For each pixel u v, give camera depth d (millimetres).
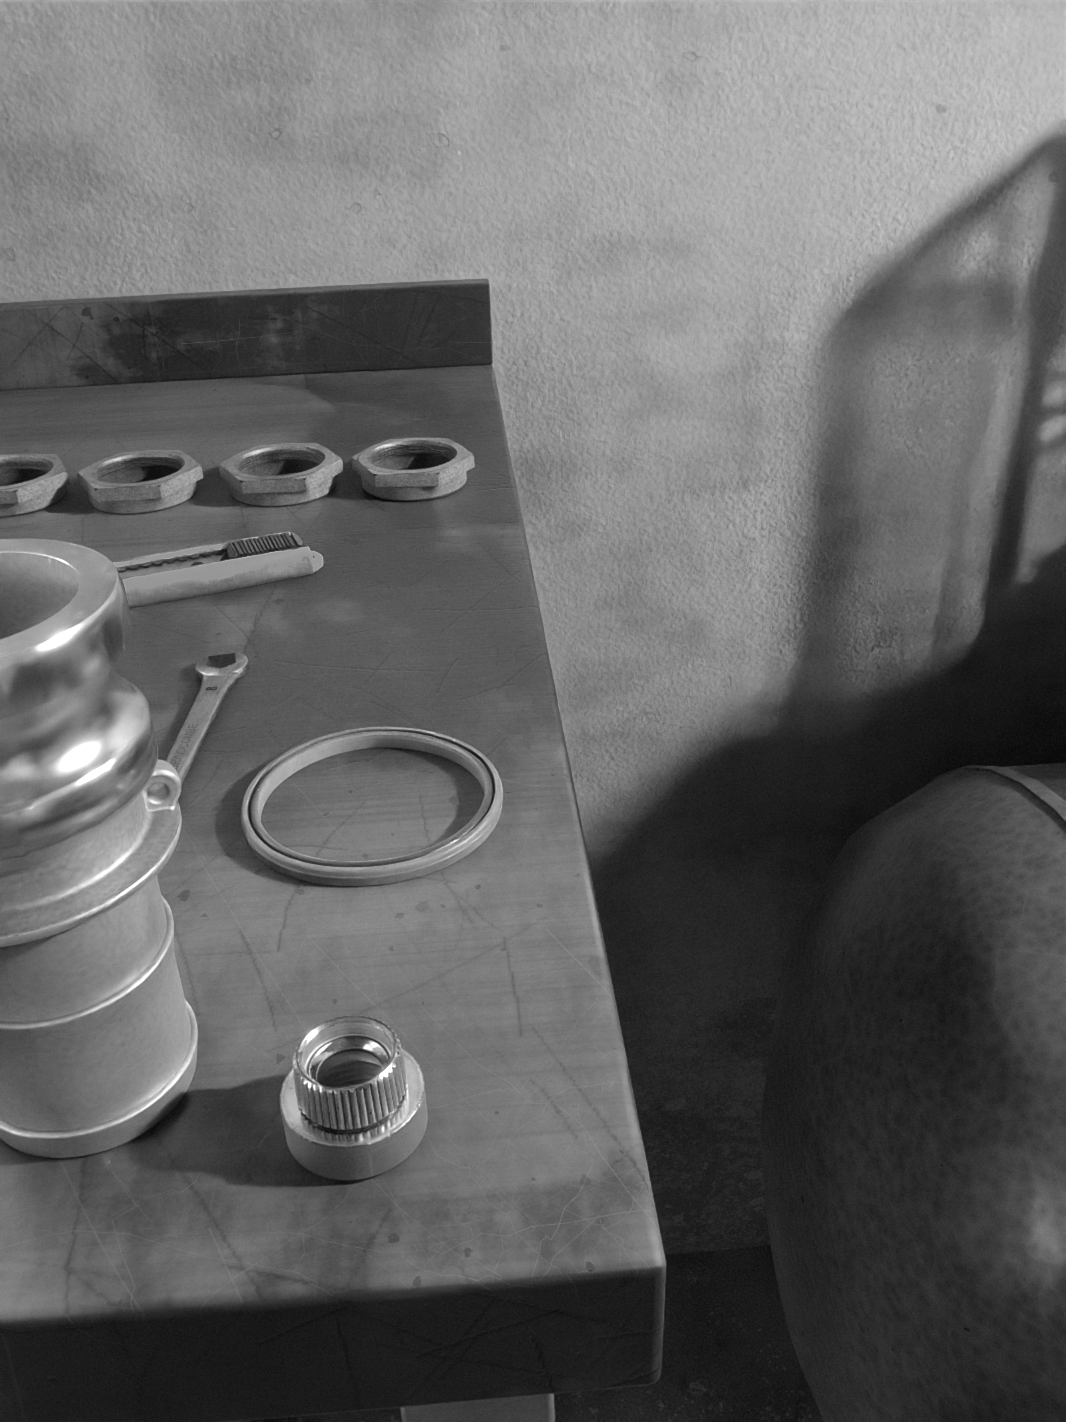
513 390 807
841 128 742
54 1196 254
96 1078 253
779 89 729
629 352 800
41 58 691
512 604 486
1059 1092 523
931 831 663
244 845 356
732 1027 1107
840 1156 628
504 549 533
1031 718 966
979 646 930
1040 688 953
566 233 761
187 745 396
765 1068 1136
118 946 245
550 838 355
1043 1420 510
